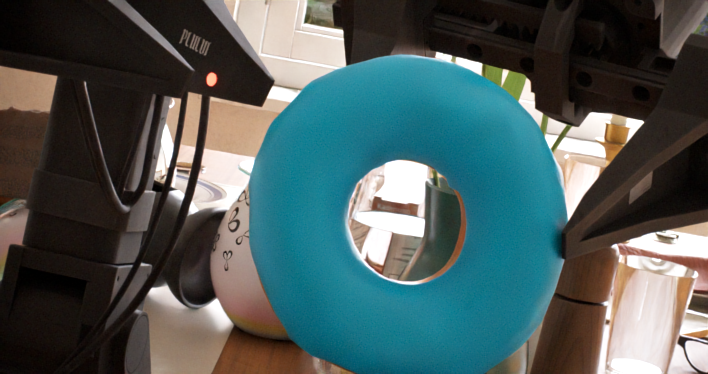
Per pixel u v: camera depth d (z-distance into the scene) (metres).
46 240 0.928
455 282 0.520
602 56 0.593
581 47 0.591
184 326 1.529
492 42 0.599
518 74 1.288
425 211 1.259
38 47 0.571
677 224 0.555
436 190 1.241
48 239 0.928
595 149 3.489
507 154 0.516
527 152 0.518
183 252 1.547
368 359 0.513
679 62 0.545
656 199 0.561
